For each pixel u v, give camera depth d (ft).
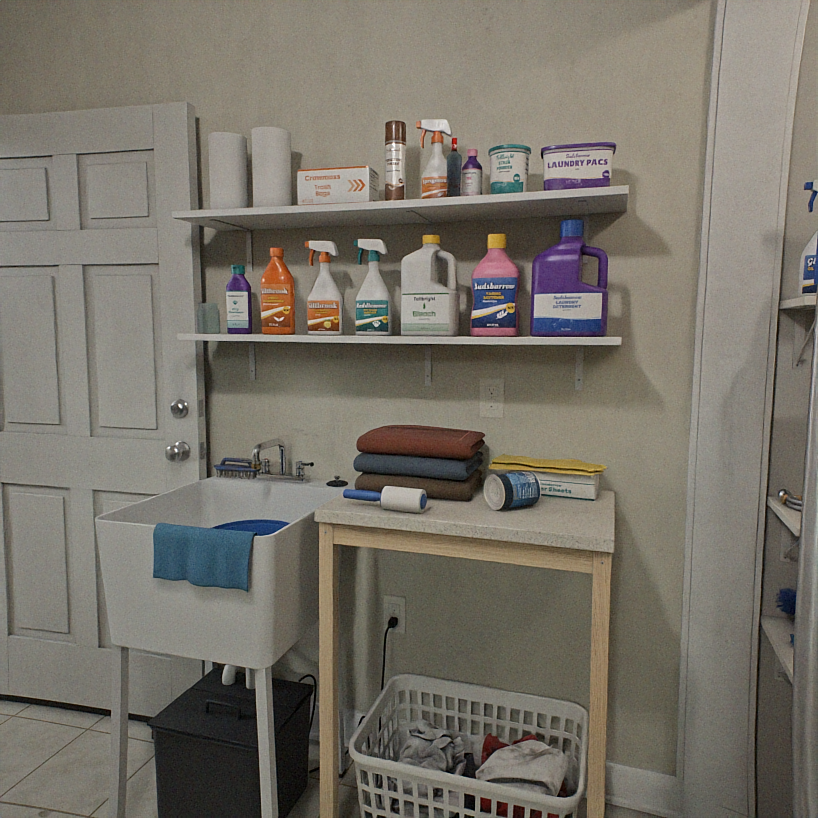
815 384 1.673
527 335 6.107
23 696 7.841
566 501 5.606
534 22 5.836
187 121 6.575
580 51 5.746
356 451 6.746
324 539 5.348
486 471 6.351
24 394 7.445
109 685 7.505
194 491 6.636
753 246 5.434
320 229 6.627
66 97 7.373
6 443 7.559
